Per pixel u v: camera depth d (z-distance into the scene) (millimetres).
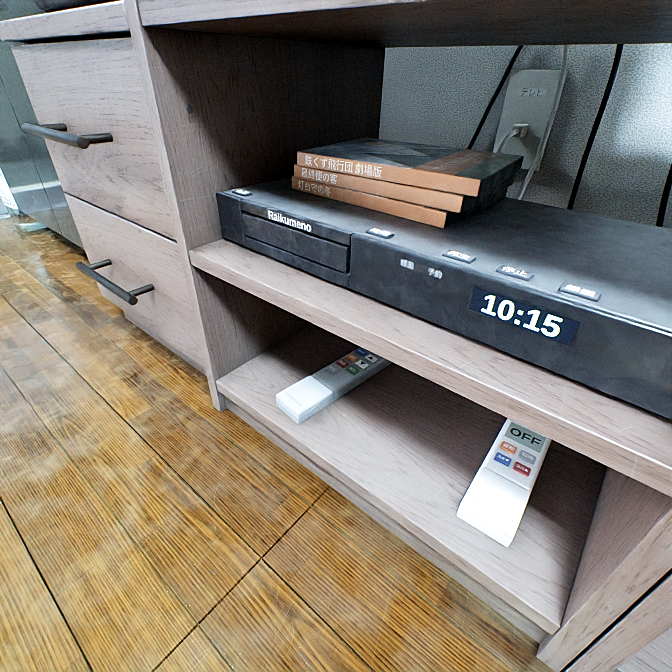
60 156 556
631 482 301
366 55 518
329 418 476
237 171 432
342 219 347
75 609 356
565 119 510
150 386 606
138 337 715
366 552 403
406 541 409
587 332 228
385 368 558
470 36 347
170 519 429
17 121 793
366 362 537
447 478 409
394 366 562
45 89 492
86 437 521
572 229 335
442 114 606
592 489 400
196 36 347
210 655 330
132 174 440
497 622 353
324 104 493
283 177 487
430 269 280
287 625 349
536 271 262
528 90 516
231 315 507
